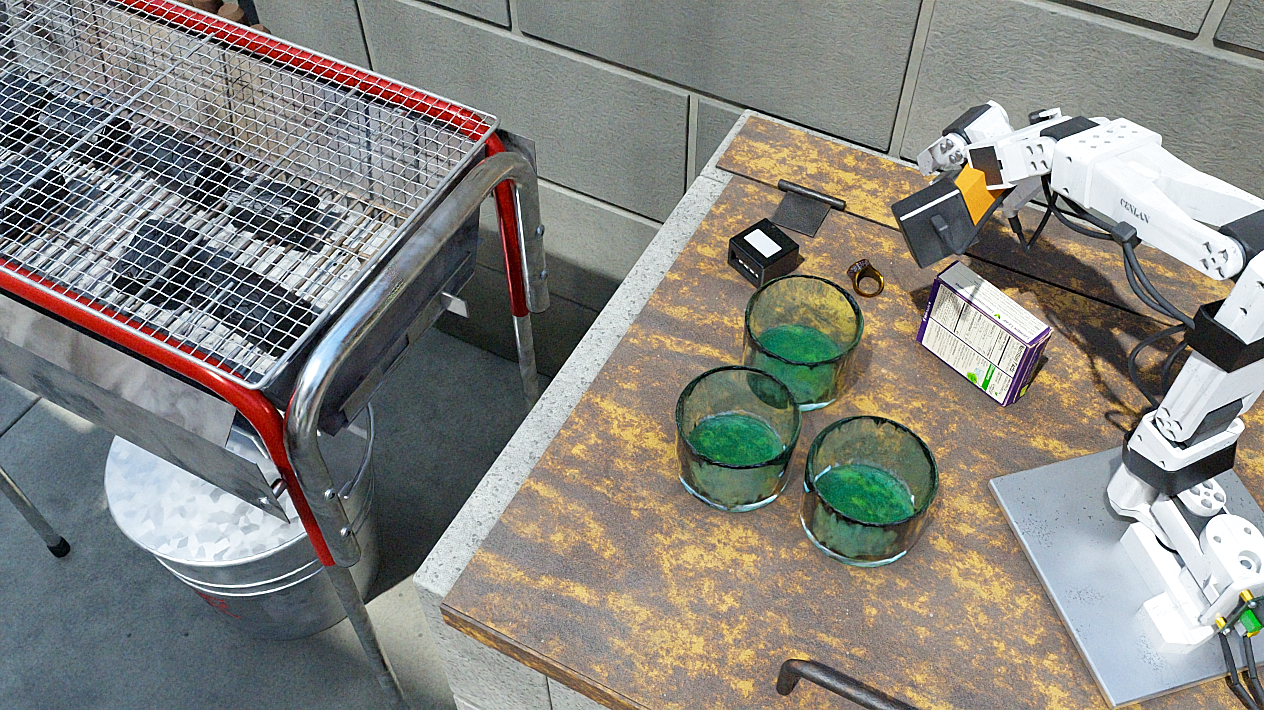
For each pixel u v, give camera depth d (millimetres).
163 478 1187
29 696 1321
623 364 857
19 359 830
